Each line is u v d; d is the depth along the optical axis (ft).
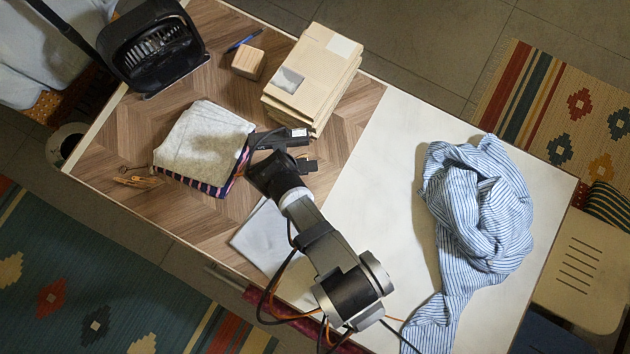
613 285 3.492
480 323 2.734
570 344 3.380
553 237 2.862
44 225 5.273
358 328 1.584
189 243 2.847
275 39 3.194
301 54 2.679
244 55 2.989
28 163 5.469
